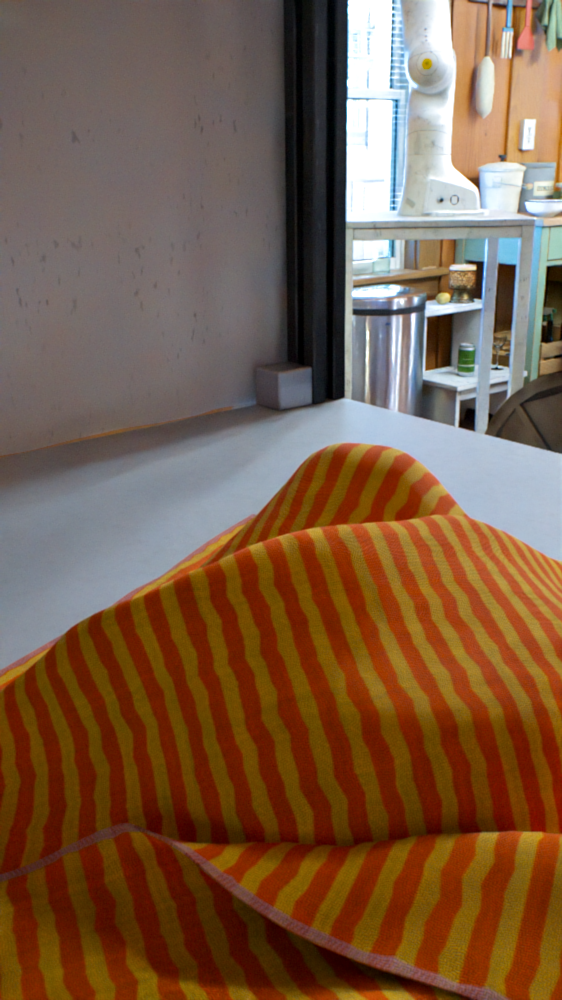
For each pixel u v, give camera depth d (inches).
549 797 12.50
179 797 12.89
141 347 32.18
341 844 12.12
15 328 29.03
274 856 11.60
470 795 12.19
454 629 13.78
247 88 32.30
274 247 34.85
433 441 30.79
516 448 29.96
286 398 34.58
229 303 34.15
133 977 10.75
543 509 24.86
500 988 10.08
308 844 11.95
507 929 10.63
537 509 24.86
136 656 13.74
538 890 10.98
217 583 13.76
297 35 32.08
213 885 12.03
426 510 15.95
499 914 10.75
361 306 131.51
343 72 32.45
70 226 29.63
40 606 19.84
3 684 16.83
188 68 30.86
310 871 11.36
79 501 25.82
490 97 148.27
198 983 10.64
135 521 24.37
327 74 32.49
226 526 23.97
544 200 149.58
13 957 11.10
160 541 23.09
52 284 29.67
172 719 13.37
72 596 20.27
